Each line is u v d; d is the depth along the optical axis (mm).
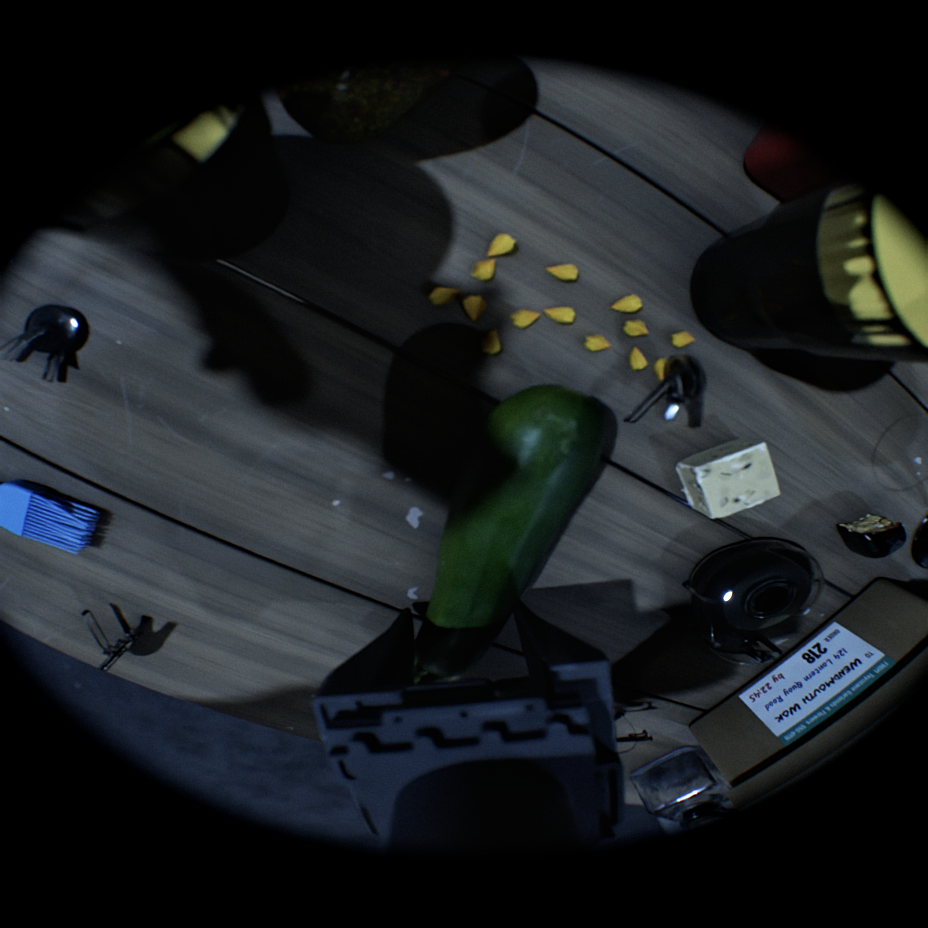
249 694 242
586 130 172
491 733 127
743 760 240
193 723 1180
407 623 211
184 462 197
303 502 209
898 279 126
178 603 219
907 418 236
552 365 203
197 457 197
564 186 179
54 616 213
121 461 193
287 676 240
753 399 220
